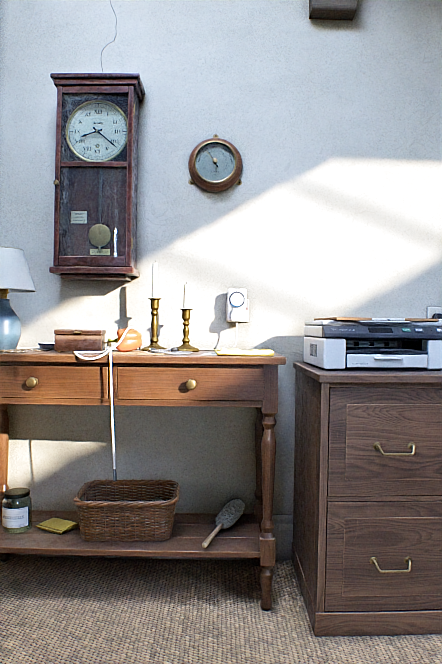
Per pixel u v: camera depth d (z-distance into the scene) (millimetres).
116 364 1513
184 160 1879
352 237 1887
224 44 1875
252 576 1748
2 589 1618
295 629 1430
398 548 1395
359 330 1494
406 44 1881
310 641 1372
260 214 1883
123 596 1601
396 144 1884
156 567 1805
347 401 1391
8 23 1868
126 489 1889
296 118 1880
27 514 1646
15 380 1507
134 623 1451
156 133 1877
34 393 1507
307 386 1611
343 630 1393
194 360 1486
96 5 1870
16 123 1872
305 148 1882
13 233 1876
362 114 1882
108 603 1556
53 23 1869
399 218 1887
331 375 1378
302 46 1878
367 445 1391
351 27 1878
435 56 1882
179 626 1440
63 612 1497
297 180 1883
